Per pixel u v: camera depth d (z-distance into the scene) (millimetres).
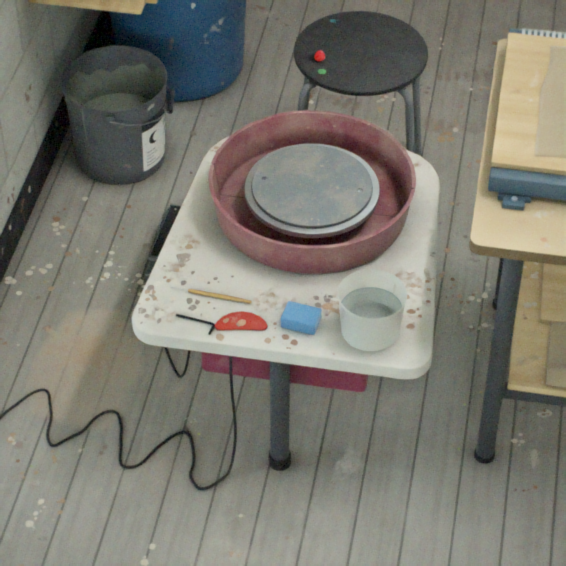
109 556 3125
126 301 3626
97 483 3254
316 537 3160
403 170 3271
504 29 4379
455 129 4069
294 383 3450
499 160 2833
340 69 3521
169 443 3329
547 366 3148
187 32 3960
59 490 3240
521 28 4383
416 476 3270
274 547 3142
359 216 3163
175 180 3924
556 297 3292
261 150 3373
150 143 3852
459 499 3228
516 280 2904
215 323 3034
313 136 3387
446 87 4194
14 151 3663
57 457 3302
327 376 3118
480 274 3693
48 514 3197
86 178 3928
